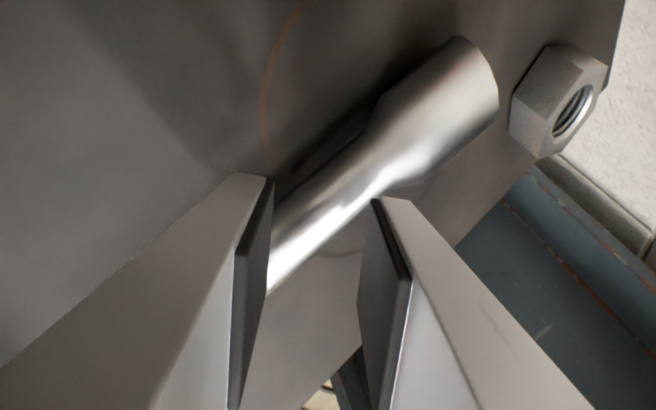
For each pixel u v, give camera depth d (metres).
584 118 0.151
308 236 0.098
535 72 0.141
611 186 0.369
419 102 0.096
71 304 0.094
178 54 0.076
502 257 0.482
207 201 0.062
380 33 0.100
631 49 0.270
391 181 0.101
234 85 0.086
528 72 0.143
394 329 0.054
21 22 0.061
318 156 0.111
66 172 0.077
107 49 0.070
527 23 0.129
